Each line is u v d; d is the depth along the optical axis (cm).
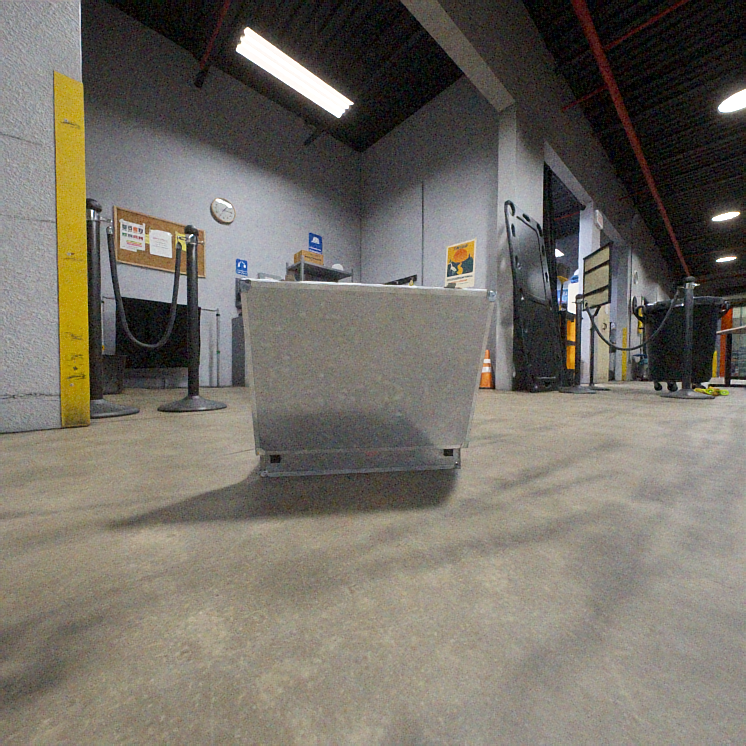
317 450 58.9
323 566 33.2
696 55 397.9
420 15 254.3
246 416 142.3
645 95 455.6
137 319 343.3
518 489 55.1
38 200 106.3
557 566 33.3
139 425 118.0
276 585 30.2
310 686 20.6
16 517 44.0
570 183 480.2
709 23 364.9
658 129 524.3
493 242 398.4
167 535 39.3
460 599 28.5
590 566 33.4
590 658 22.7
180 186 391.7
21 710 19.1
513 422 128.0
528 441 93.2
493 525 42.2
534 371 314.0
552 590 29.7
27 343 105.3
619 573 32.2
